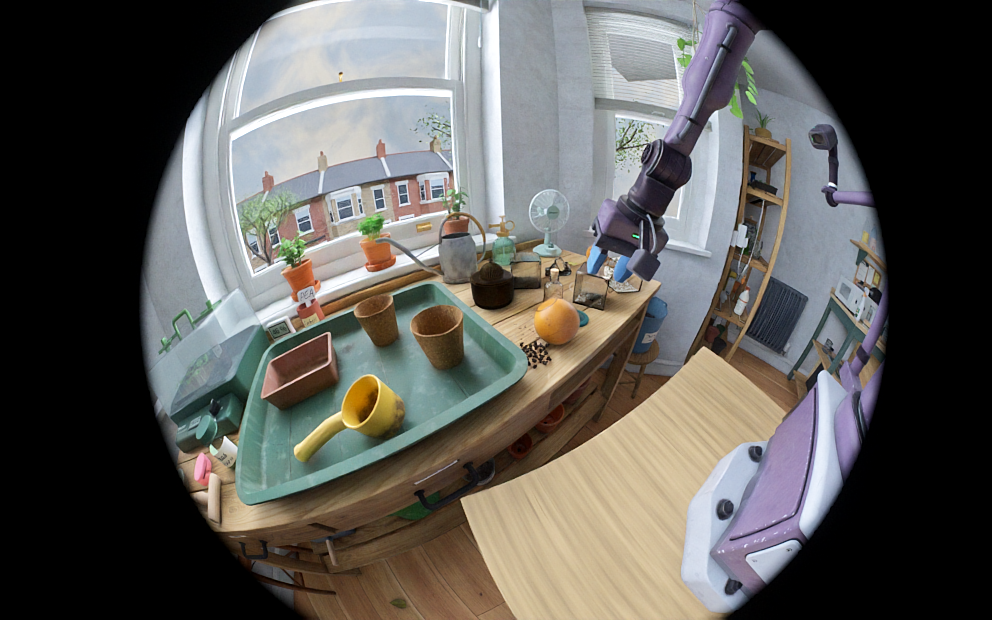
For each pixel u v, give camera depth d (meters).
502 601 0.275
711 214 0.695
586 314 0.434
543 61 0.536
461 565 0.411
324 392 0.250
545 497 0.175
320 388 0.248
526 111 0.629
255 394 0.169
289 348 0.304
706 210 0.736
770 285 0.899
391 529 0.388
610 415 1.024
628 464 0.195
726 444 0.170
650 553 0.092
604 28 0.401
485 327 0.341
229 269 0.267
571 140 0.770
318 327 0.349
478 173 0.766
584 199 0.896
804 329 0.672
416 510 0.410
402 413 0.217
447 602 0.246
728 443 0.170
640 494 0.158
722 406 0.225
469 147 0.691
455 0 0.224
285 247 0.336
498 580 0.092
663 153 0.152
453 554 0.451
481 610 0.231
